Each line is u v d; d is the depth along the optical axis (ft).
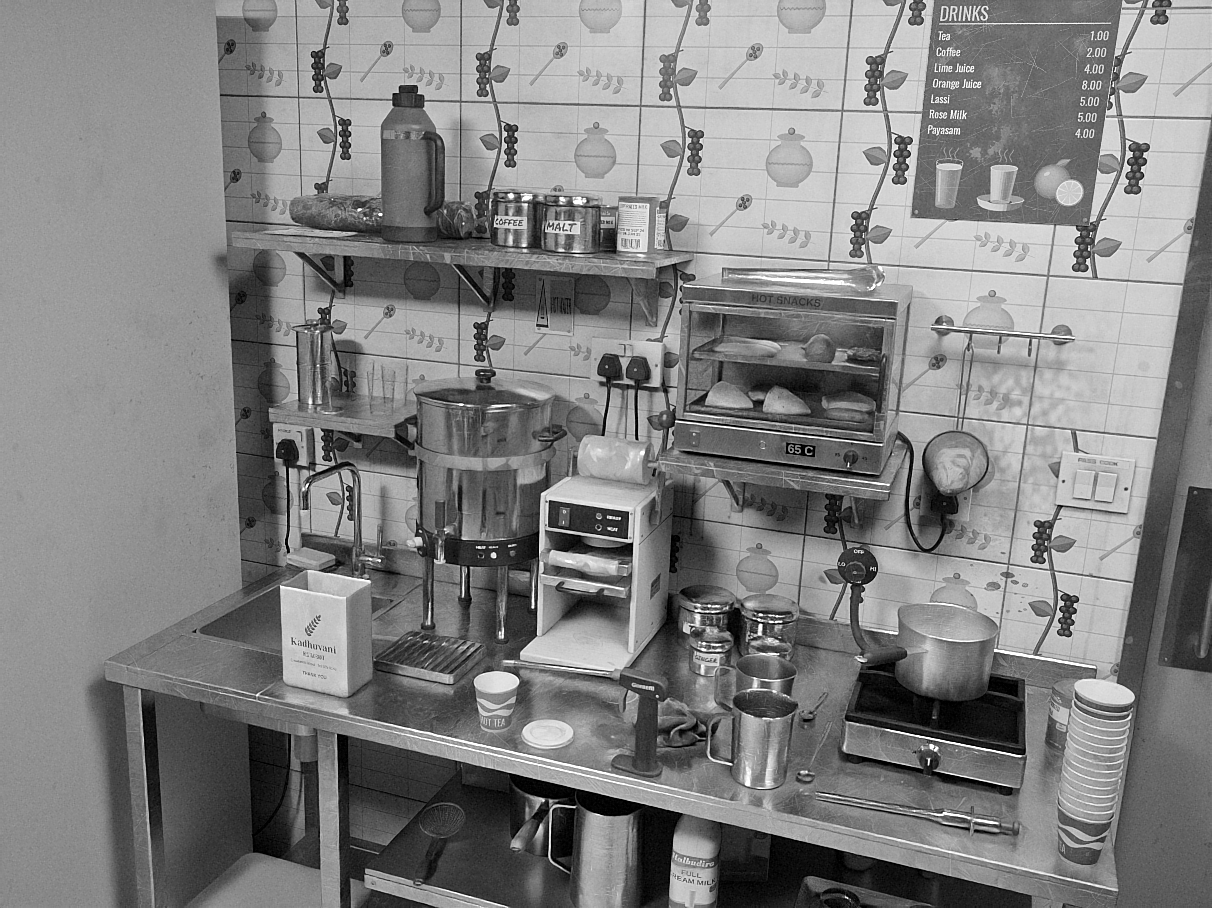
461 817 7.286
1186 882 7.195
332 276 8.121
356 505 8.072
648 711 5.677
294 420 7.640
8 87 5.916
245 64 7.976
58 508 6.573
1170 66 6.074
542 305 7.604
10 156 5.977
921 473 7.005
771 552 7.455
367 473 8.396
